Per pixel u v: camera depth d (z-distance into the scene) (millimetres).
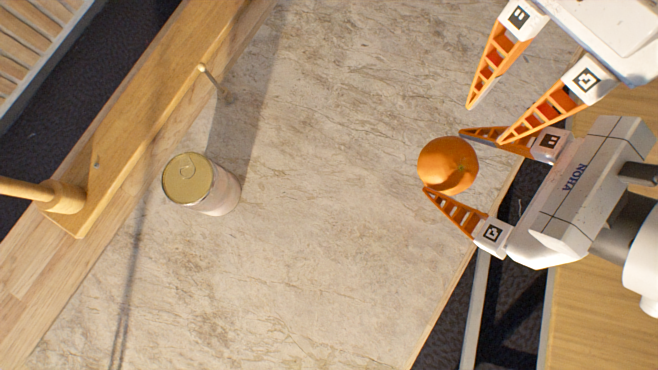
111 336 571
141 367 556
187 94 649
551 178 306
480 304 1186
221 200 538
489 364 1268
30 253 615
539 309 1289
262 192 596
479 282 1201
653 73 220
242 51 657
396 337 530
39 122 1657
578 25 240
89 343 572
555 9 247
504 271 1327
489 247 317
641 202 251
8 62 1494
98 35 1727
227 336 554
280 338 545
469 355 1158
